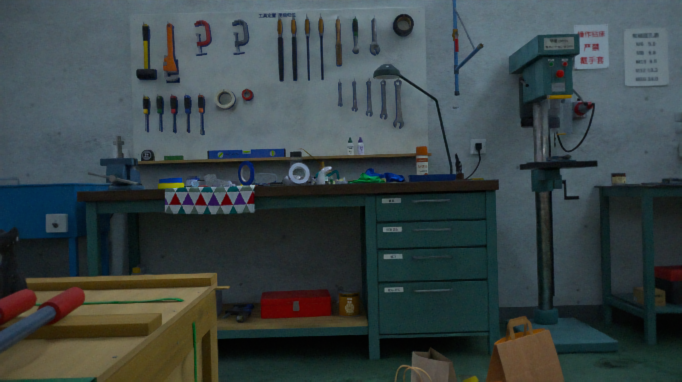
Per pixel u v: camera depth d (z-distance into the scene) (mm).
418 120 3788
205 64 3784
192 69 3783
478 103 3809
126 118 3803
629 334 3468
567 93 3275
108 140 3803
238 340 3588
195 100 3784
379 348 3108
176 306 913
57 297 758
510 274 3812
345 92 3786
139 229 3805
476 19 3807
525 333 2369
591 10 3809
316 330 3114
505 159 3810
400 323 3104
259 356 3228
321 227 3808
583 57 3805
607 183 3812
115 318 758
